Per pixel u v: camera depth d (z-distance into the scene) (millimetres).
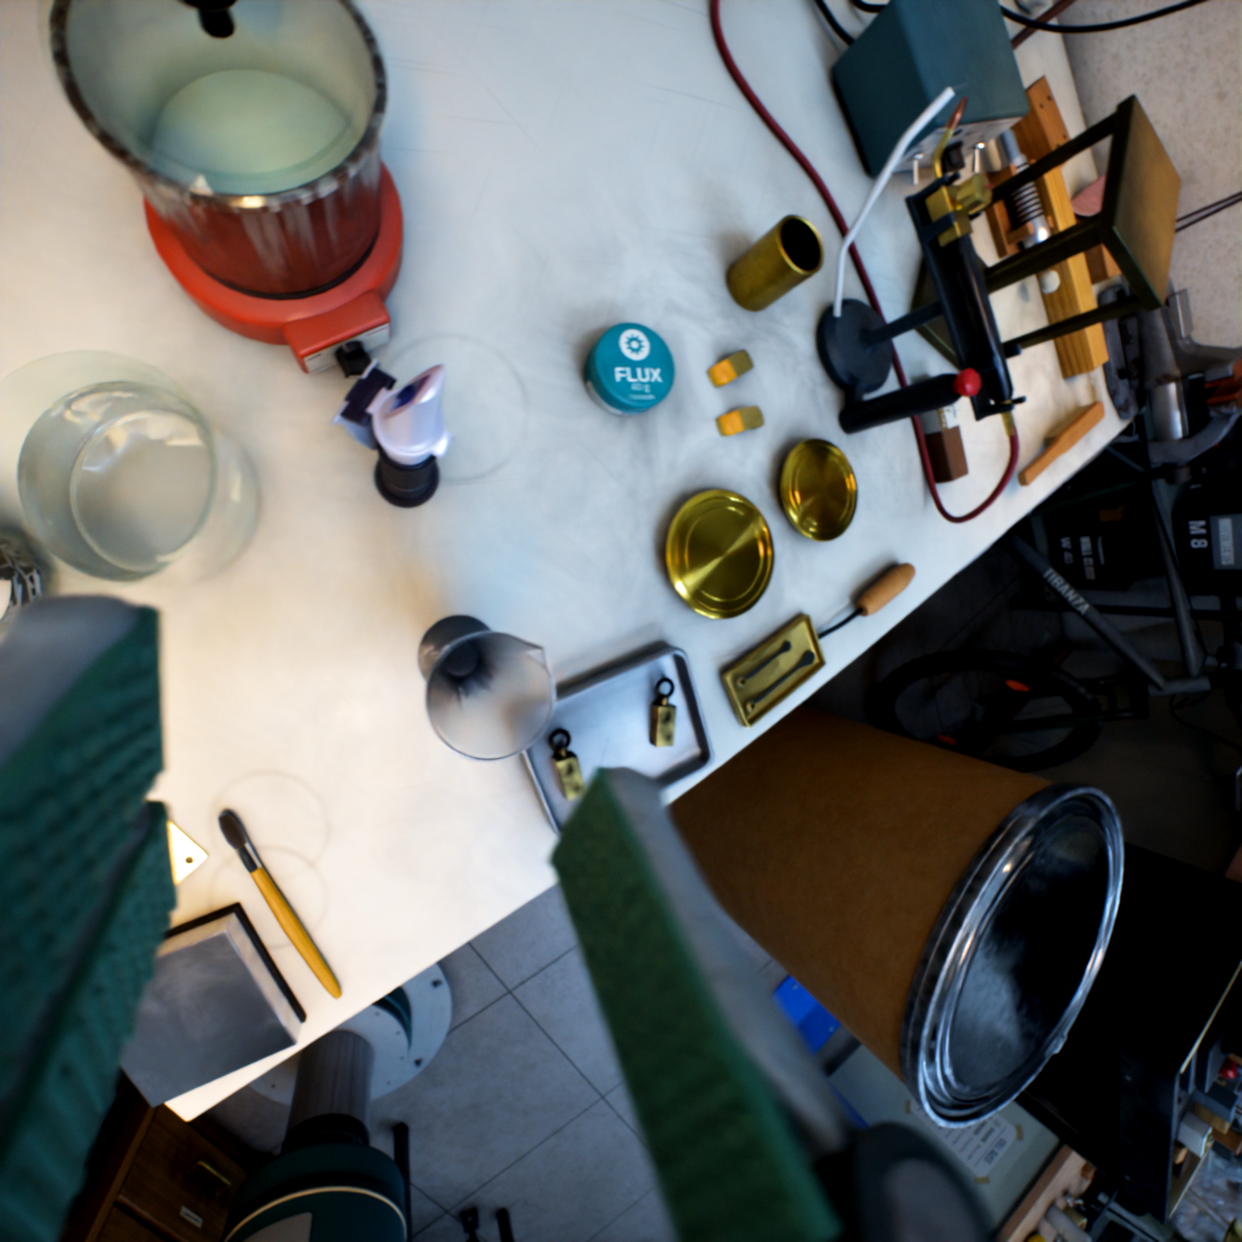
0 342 217
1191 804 1204
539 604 344
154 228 211
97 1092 51
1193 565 1382
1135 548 1602
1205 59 438
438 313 299
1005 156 447
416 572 313
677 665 379
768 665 412
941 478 464
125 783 50
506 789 349
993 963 627
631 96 325
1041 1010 717
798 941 826
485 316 310
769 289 346
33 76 206
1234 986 735
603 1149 1532
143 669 52
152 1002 254
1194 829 1148
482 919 351
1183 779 1273
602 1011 77
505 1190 1411
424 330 297
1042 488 552
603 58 314
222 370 259
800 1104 52
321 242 204
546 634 348
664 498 368
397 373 295
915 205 304
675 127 340
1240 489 1285
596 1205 1554
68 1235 712
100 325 234
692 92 341
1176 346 537
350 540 297
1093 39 497
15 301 217
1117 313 345
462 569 323
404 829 326
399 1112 1259
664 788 370
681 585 361
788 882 862
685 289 357
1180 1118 824
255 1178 679
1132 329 566
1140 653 1126
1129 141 287
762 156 369
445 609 322
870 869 735
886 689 1562
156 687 56
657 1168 60
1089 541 1643
